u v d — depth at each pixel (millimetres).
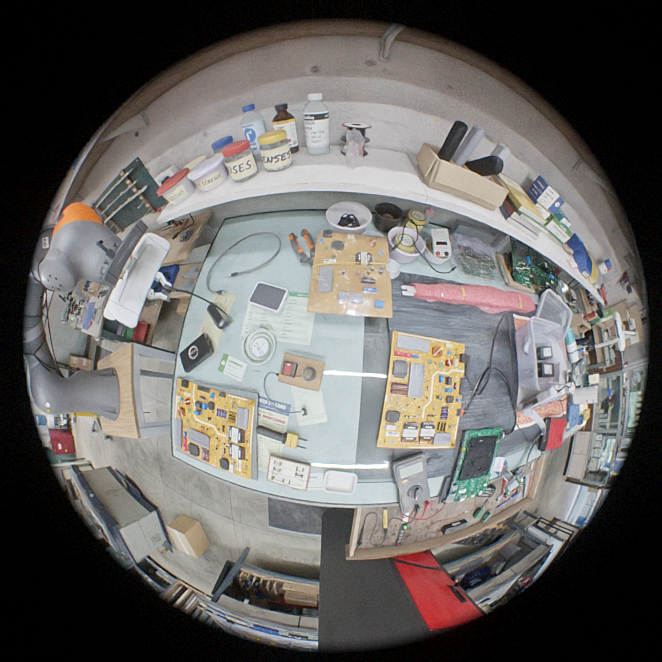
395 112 224
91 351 1249
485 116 135
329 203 574
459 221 507
